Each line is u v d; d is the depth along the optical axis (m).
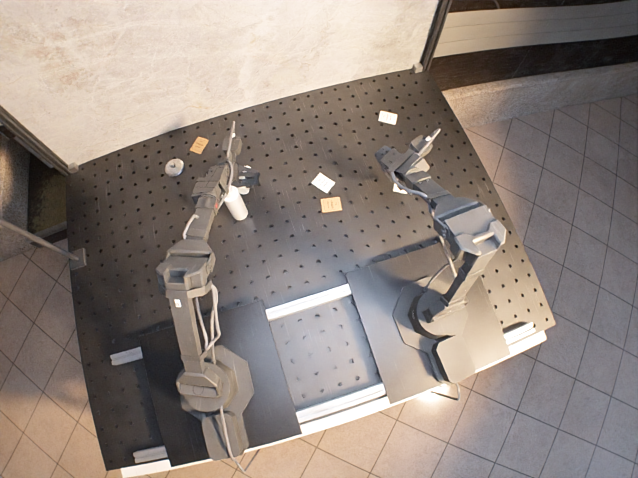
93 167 1.168
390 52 1.171
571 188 2.074
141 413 0.921
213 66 1.005
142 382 0.948
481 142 2.174
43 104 0.870
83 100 0.927
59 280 1.924
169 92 1.038
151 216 1.105
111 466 0.870
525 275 1.031
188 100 1.101
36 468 1.581
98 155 1.174
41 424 1.660
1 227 1.621
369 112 1.215
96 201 1.126
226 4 0.819
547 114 2.256
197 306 0.761
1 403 1.687
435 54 1.483
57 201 1.932
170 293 0.660
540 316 0.991
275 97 1.228
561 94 2.080
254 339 0.951
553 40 1.541
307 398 0.937
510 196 2.055
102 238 1.084
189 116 1.172
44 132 0.966
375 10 0.975
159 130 1.181
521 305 1.003
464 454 1.622
